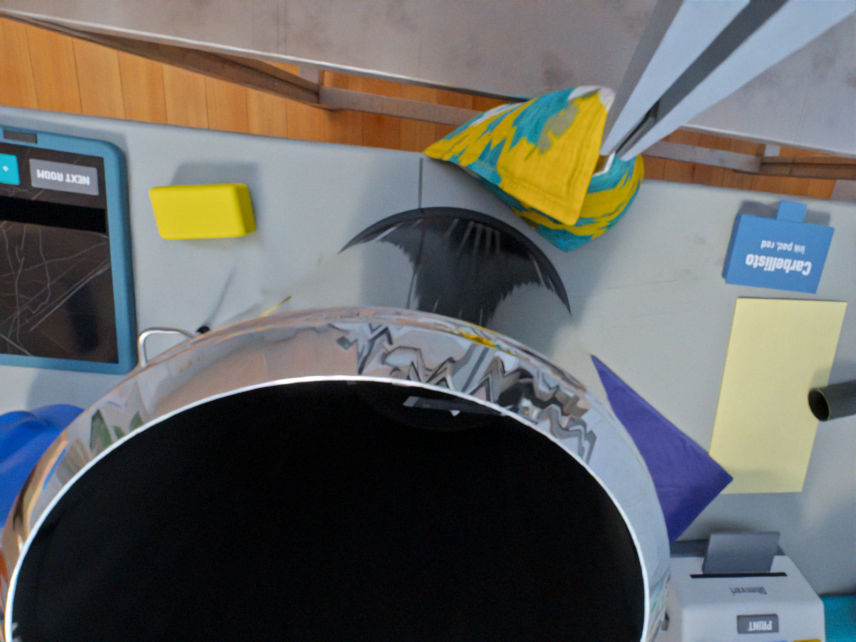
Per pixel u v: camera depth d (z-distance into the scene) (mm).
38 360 399
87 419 137
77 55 978
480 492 378
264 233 406
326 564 294
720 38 89
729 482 538
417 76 387
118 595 190
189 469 232
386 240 290
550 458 354
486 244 319
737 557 502
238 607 240
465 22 381
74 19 347
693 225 455
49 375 414
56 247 378
